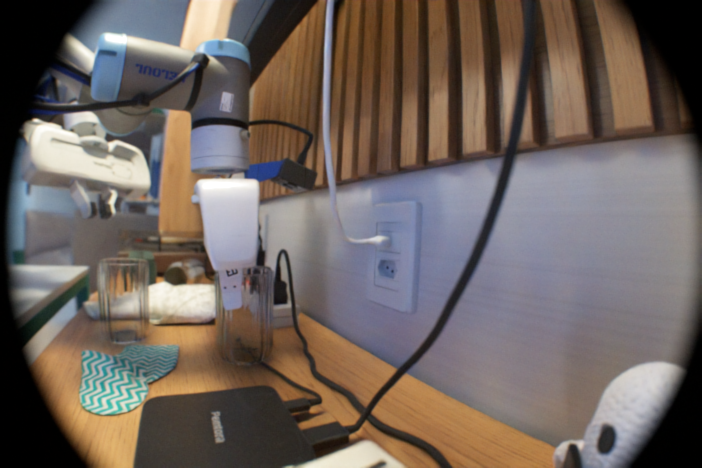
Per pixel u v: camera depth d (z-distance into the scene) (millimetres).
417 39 299
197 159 282
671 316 139
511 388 230
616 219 172
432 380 304
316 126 501
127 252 728
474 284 269
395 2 331
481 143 237
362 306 414
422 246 326
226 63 278
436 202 311
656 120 139
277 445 162
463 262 281
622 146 167
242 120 298
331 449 190
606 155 177
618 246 171
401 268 332
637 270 160
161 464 128
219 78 273
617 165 171
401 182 356
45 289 373
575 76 170
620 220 170
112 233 1476
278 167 330
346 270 451
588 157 188
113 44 195
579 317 191
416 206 322
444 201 302
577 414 182
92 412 180
